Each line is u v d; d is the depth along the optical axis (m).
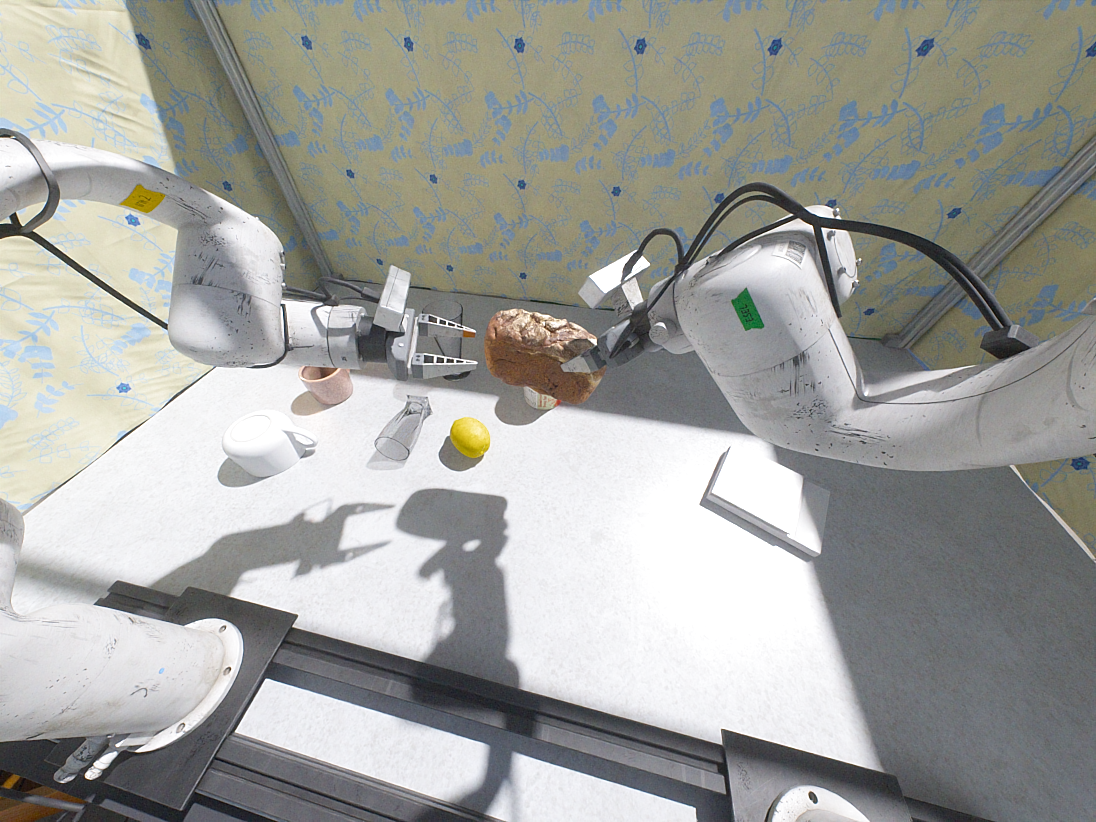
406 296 0.369
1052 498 0.624
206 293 0.277
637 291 0.357
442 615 0.504
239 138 0.859
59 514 0.608
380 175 0.932
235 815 0.377
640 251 0.334
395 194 0.961
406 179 0.921
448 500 0.629
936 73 0.611
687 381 0.851
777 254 0.180
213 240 0.281
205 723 0.390
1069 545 0.579
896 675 0.459
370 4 0.692
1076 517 0.594
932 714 0.433
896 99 0.643
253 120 0.866
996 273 0.768
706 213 0.832
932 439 0.164
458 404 0.794
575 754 0.407
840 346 0.193
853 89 0.644
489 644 0.480
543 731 0.391
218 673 0.411
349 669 0.428
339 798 0.357
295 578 0.537
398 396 0.811
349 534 0.585
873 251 0.822
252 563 0.553
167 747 0.377
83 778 0.395
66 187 0.219
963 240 0.778
